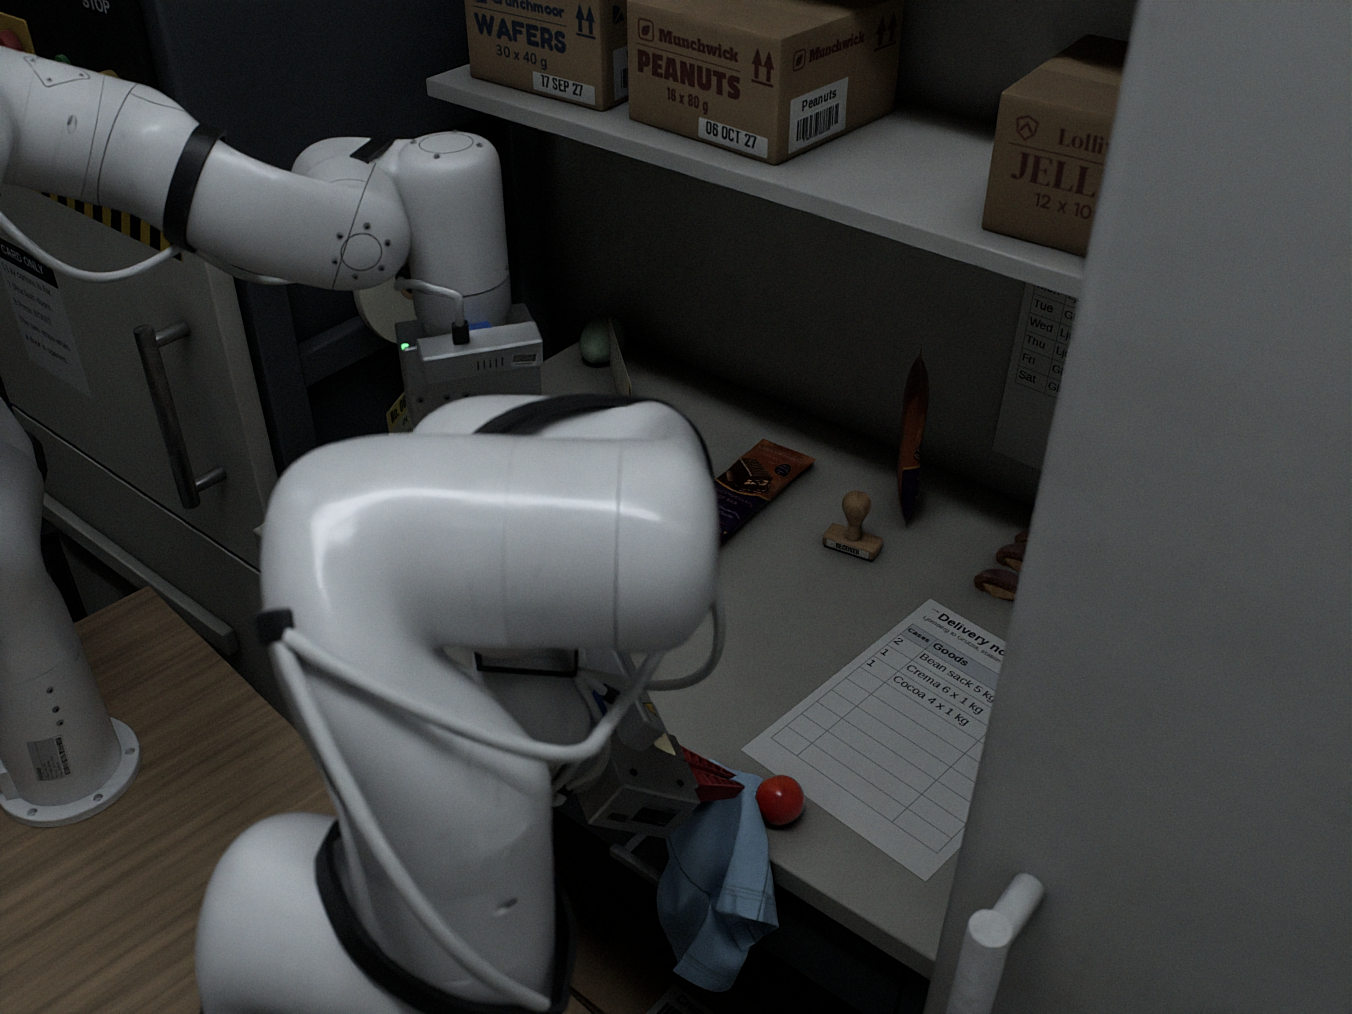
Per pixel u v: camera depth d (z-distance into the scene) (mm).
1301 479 459
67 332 1647
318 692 447
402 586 467
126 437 1686
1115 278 469
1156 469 496
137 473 1721
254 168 802
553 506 469
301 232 821
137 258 1416
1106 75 1037
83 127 785
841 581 1366
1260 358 448
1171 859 588
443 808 459
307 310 1481
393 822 460
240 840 553
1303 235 418
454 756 461
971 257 1057
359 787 456
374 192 841
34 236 1573
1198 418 474
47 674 1008
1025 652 585
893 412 1548
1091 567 539
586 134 1272
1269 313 438
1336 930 545
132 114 800
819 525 1445
